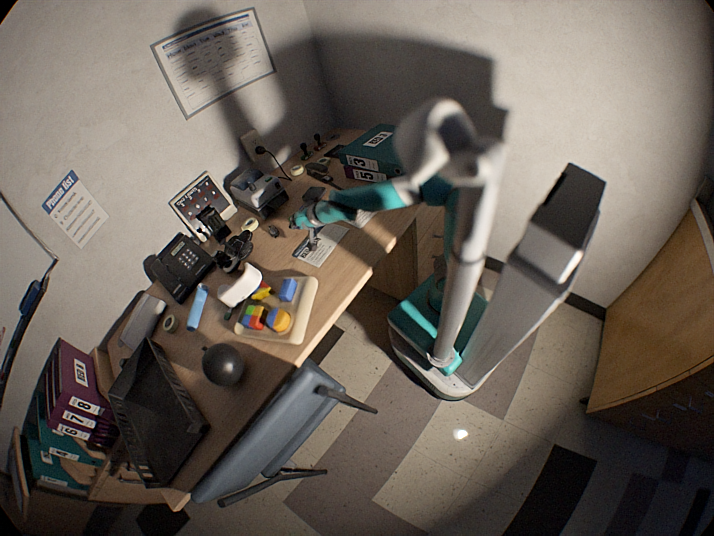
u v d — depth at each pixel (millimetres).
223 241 672
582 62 393
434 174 465
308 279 600
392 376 1123
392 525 685
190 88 605
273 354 516
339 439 977
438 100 219
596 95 436
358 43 798
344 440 971
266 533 689
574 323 1037
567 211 270
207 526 685
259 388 471
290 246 714
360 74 926
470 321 777
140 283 726
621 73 319
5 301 220
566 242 244
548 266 288
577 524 417
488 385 992
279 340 517
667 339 374
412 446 904
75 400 341
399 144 257
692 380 209
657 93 258
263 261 700
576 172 316
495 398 947
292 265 666
